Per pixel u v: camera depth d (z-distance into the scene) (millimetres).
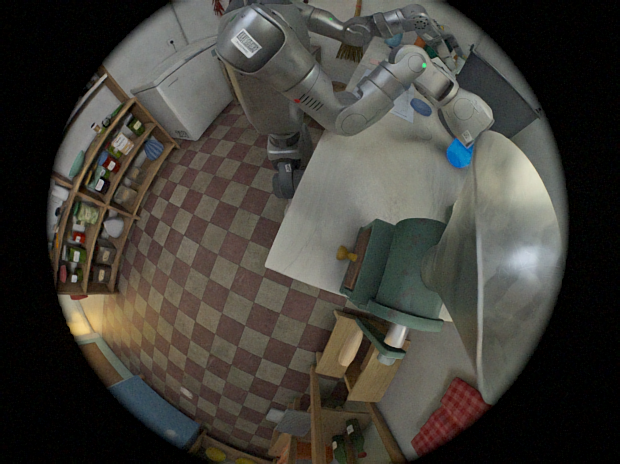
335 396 812
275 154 448
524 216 62
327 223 296
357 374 713
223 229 1165
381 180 320
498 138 50
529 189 53
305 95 170
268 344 943
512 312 53
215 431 615
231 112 1531
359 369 778
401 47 121
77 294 452
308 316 1004
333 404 787
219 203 1222
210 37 847
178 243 1132
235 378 847
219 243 1136
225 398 775
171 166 1348
